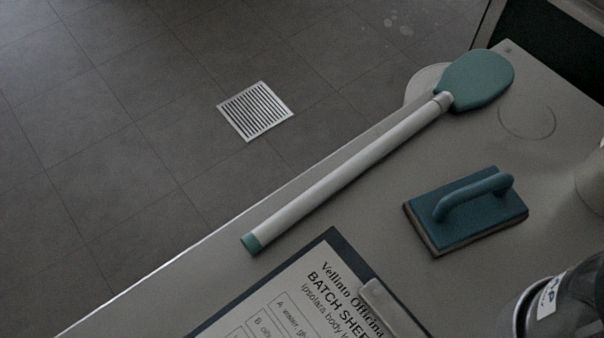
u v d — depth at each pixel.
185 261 0.463
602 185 0.457
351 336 0.420
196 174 1.556
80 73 1.792
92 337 0.427
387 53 1.824
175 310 0.438
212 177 1.549
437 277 0.451
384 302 0.423
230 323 0.427
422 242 0.470
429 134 0.537
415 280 0.450
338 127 1.646
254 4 1.978
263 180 1.541
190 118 1.675
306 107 1.694
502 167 0.513
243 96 1.718
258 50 1.841
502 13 1.231
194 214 1.481
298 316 0.430
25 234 1.454
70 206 1.502
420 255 0.463
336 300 0.437
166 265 0.461
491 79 0.558
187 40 1.875
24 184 1.546
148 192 1.524
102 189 1.532
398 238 0.472
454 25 1.898
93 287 1.366
